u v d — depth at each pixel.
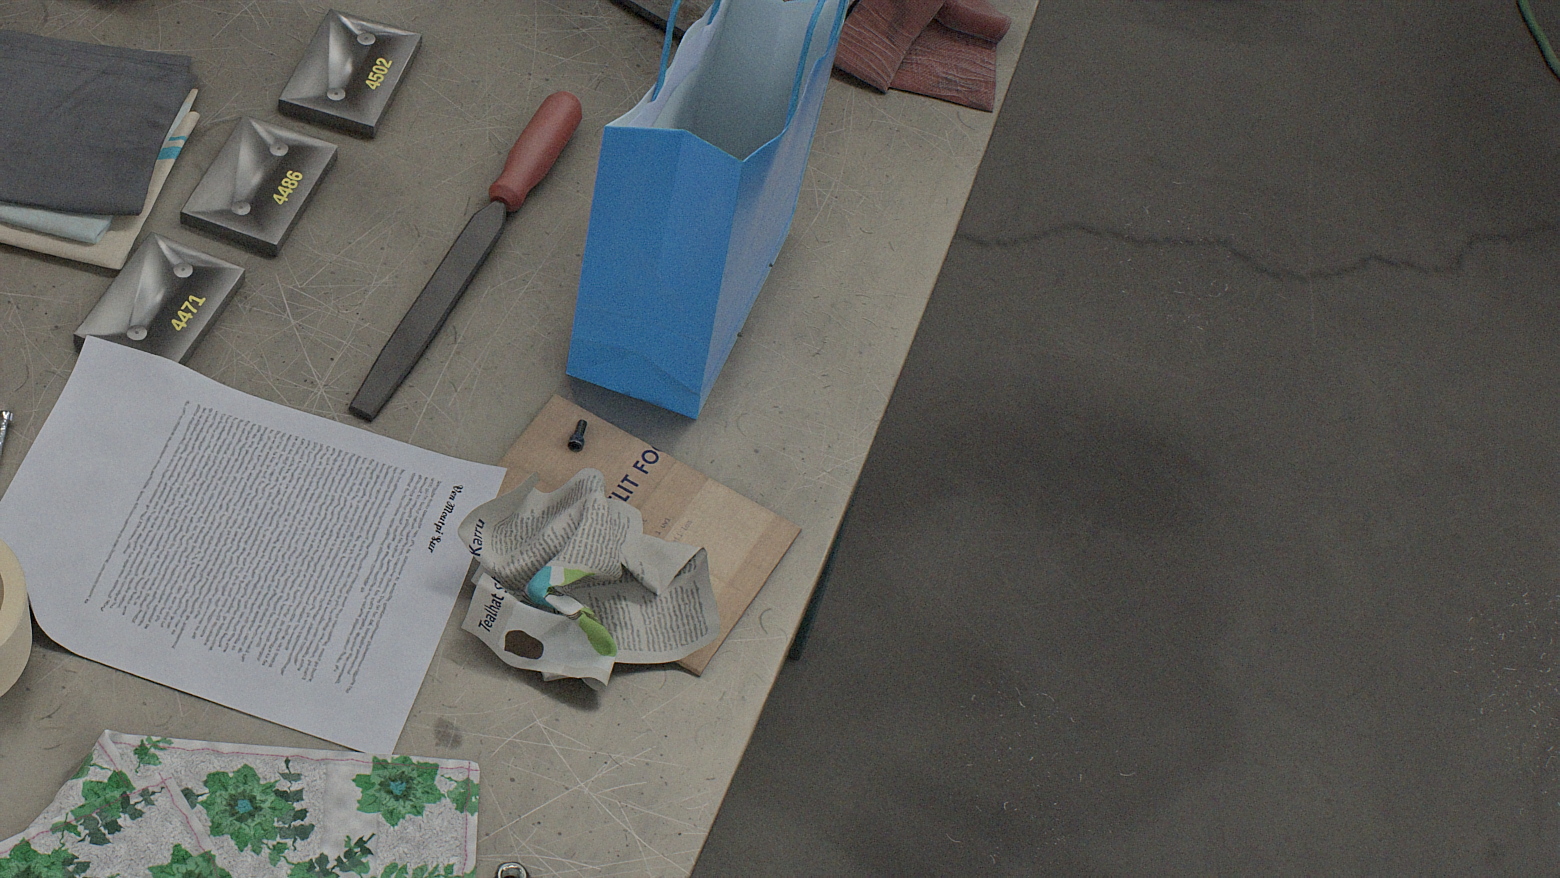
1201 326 2.761
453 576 1.480
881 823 2.367
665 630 1.447
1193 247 2.839
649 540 1.481
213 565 1.490
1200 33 3.078
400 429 1.553
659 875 1.350
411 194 1.679
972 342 2.753
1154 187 2.903
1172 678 2.459
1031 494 2.615
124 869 1.350
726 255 1.444
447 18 1.788
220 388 1.572
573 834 1.369
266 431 1.553
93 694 1.435
